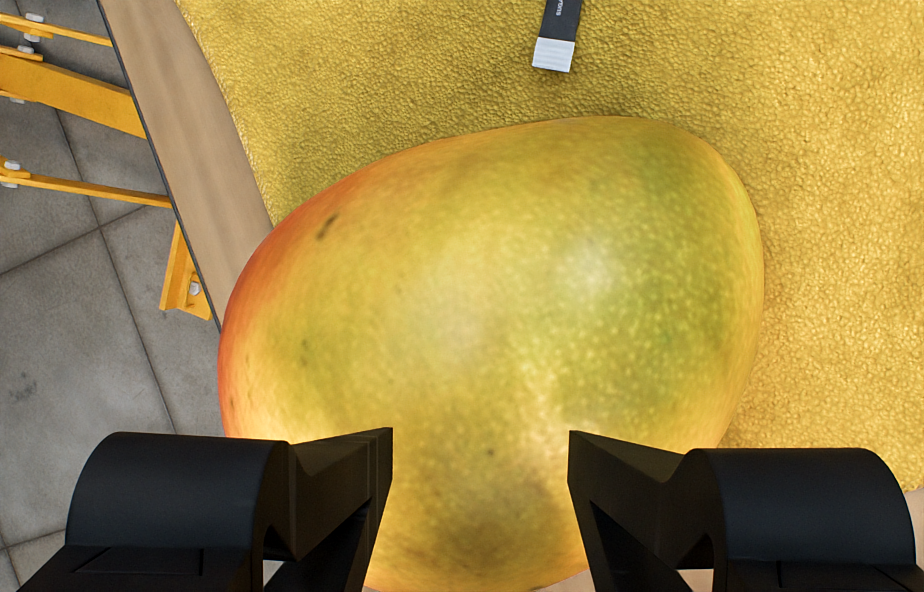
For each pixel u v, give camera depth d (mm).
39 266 1535
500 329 186
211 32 322
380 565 205
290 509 106
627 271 189
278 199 322
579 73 280
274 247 222
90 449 1549
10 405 1599
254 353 209
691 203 199
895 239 255
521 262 189
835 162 258
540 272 188
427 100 298
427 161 213
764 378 272
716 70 266
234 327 220
